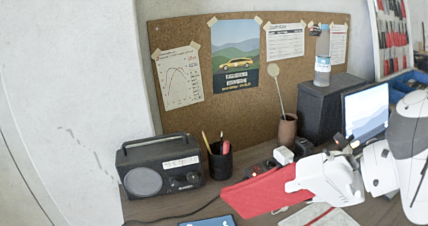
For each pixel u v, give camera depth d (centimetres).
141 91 64.0
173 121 84.4
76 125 58.7
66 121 57.0
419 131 15.6
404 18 127.7
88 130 60.8
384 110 77.9
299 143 74.7
